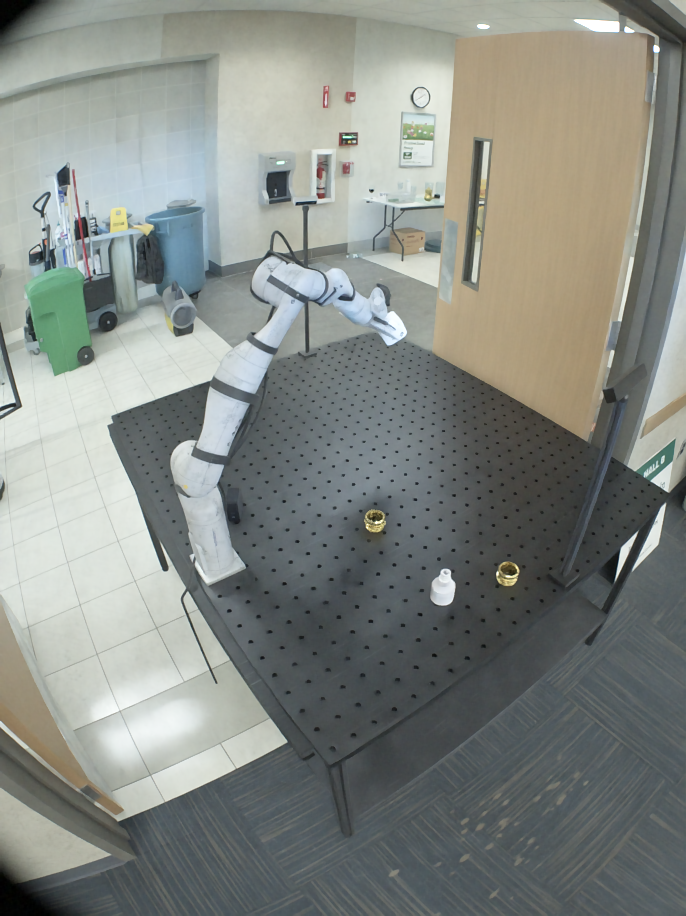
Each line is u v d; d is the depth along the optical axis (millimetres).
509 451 1707
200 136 4952
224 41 4049
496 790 1502
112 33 3226
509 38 1545
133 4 2832
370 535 1360
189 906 1036
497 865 1261
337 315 4742
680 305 1585
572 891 1150
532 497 1513
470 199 2113
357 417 1812
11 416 3192
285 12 4203
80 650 1796
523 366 2134
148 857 1154
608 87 1289
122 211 4286
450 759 1606
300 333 4380
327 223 6213
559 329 1888
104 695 1651
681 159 1244
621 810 1391
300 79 4867
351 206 6291
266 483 1519
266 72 4576
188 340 4239
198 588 1176
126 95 4083
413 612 1165
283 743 1619
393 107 5805
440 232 7430
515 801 1463
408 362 2172
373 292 1401
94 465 2800
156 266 4411
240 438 1044
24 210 4029
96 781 1212
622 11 923
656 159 1313
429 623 1142
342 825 1230
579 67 1347
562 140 1558
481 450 1691
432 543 1348
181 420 1750
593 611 1887
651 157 1323
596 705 1774
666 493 1550
